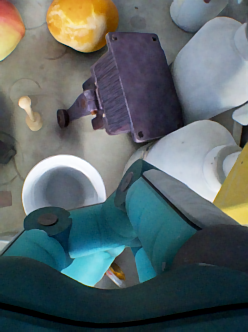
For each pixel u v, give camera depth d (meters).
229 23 0.231
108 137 0.384
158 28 0.411
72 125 0.375
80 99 0.308
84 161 0.266
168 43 0.412
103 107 0.305
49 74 0.373
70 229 0.098
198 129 0.226
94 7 0.330
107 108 0.297
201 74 0.245
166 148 0.237
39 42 0.372
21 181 0.357
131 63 0.275
